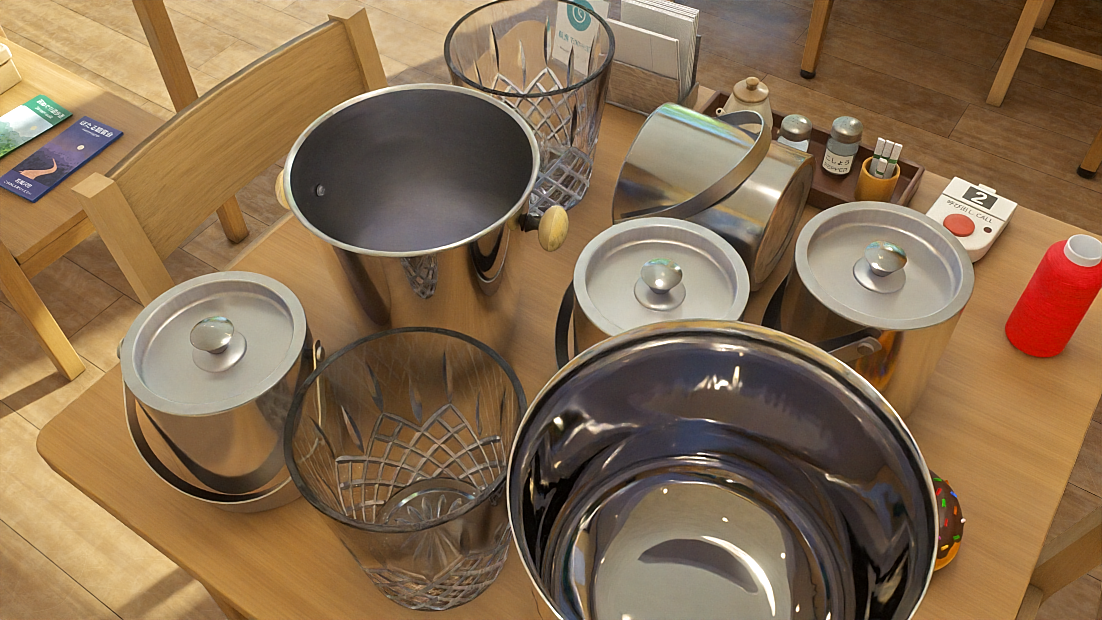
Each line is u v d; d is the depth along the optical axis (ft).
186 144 3.391
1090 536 3.174
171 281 3.447
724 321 2.196
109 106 6.037
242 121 3.567
